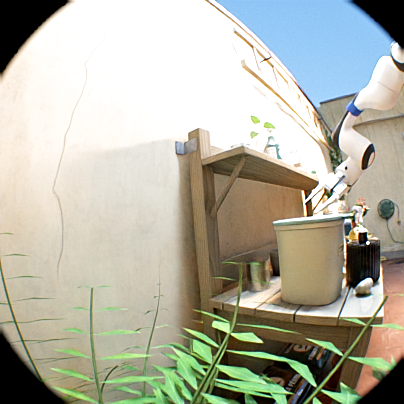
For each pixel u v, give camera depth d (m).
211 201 0.623
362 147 0.592
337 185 0.683
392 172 3.016
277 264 0.720
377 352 0.911
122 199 0.494
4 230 0.273
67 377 0.275
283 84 1.581
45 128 0.353
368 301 0.349
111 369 0.380
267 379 0.252
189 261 0.626
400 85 0.396
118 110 0.500
